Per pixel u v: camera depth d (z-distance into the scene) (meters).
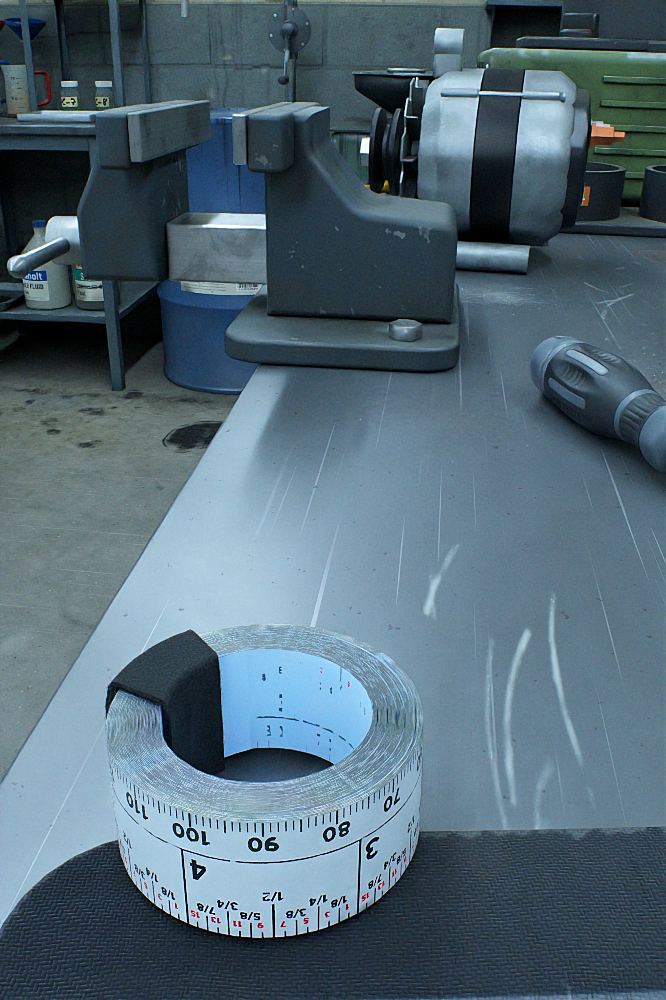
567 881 0.172
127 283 3.313
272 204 0.475
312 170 0.464
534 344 0.512
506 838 0.182
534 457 0.368
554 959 0.157
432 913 0.165
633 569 0.288
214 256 0.510
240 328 0.482
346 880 0.157
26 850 0.183
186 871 0.154
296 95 3.102
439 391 0.438
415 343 0.462
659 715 0.224
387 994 0.150
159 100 3.166
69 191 3.353
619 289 0.640
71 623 1.783
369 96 2.676
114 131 0.437
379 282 0.487
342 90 3.076
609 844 0.181
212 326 2.886
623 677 0.238
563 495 0.336
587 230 0.839
